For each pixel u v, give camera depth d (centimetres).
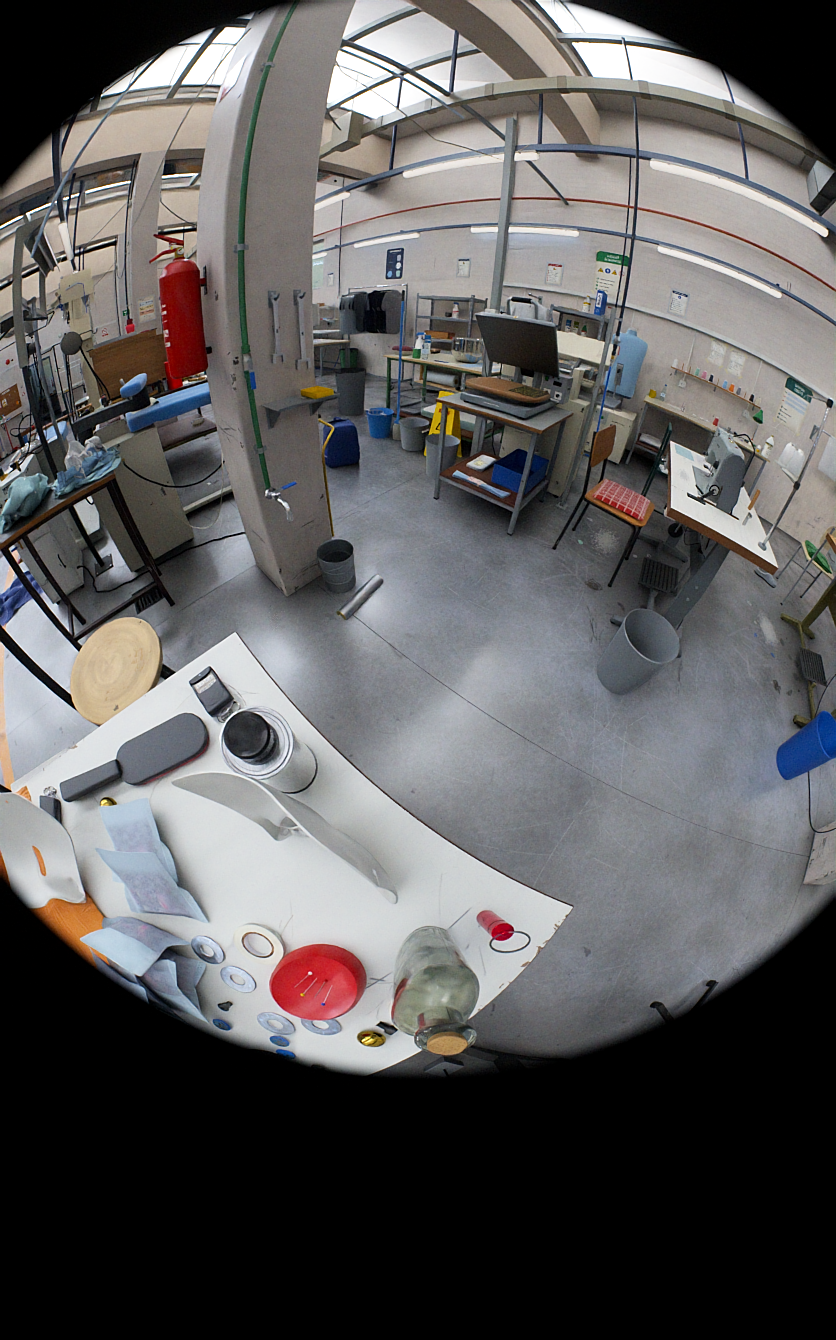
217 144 36.6
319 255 496.5
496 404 172.7
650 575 167.9
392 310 438.6
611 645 119.2
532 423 164.3
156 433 131.8
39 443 101.8
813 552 132.3
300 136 46.1
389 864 18.4
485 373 232.0
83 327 169.1
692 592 114.3
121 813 13.6
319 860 17.8
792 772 56.0
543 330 146.4
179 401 137.2
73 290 133.0
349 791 23.8
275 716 20.5
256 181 50.6
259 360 90.8
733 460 93.1
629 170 165.5
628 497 162.1
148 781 18.7
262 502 118.6
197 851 15.1
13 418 344.9
